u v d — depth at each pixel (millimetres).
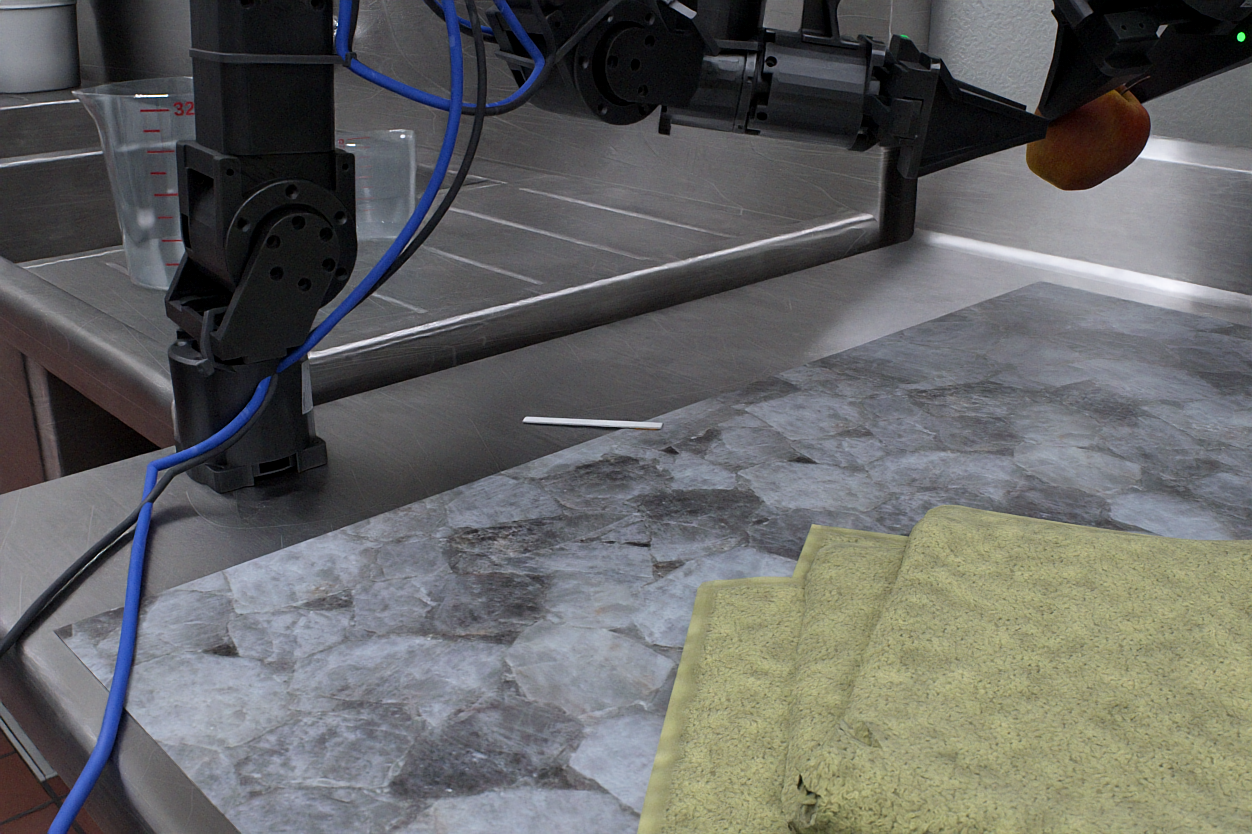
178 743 377
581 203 1123
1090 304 811
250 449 548
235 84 502
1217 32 586
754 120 655
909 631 372
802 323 777
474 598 459
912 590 392
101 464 1034
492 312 739
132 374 646
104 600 460
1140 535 467
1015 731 328
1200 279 823
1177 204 822
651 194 1156
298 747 375
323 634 436
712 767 353
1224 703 338
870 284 860
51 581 473
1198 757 316
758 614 433
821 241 931
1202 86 819
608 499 538
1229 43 628
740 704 382
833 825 293
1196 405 639
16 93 1955
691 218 1065
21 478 1068
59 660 422
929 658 360
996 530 437
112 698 391
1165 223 831
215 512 529
